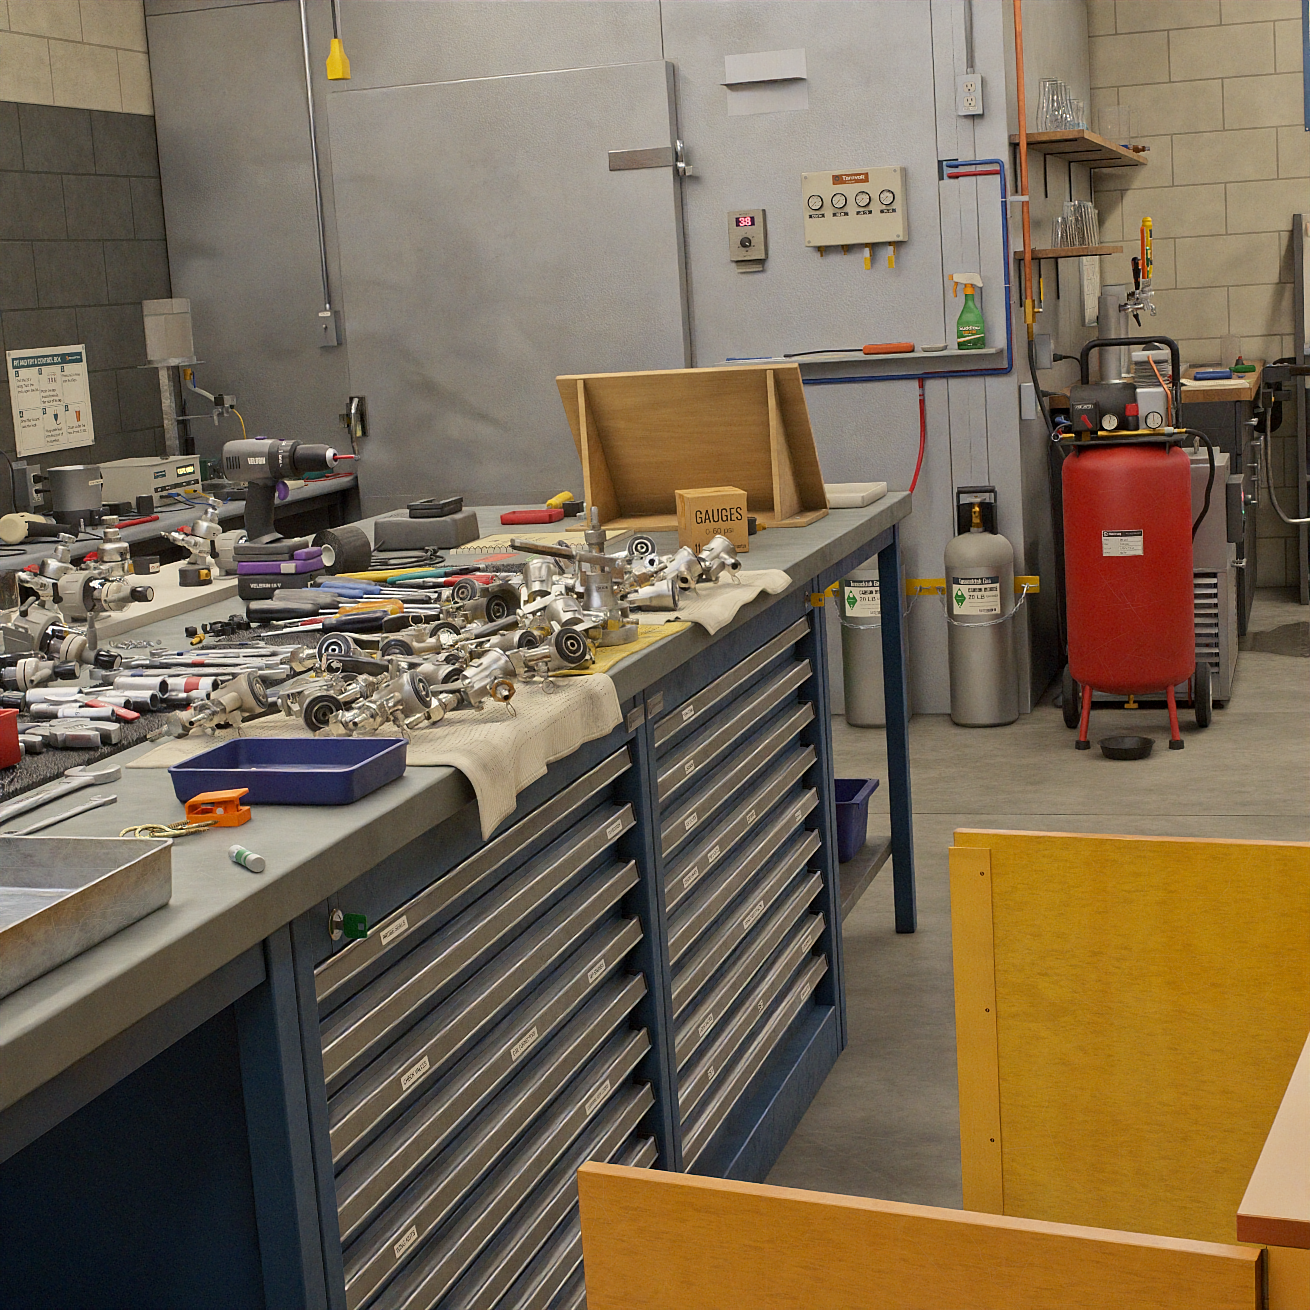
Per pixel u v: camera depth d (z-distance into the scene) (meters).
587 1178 1.465
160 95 7.203
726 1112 3.207
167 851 1.701
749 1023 3.344
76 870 1.742
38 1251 2.000
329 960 1.958
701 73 6.674
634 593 3.062
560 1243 2.579
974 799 5.706
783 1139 3.498
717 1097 3.219
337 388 7.208
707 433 4.083
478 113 6.805
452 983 2.291
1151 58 8.658
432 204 6.902
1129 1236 1.310
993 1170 2.324
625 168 6.695
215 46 7.116
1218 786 5.669
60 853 1.744
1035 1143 2.303
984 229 6.515
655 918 2.854
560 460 6.932
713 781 3.241
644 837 2.816
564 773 2.531
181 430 7.382
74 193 6.759
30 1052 1.438
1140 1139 2.255
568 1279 2.626
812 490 4.129
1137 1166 2.262
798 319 6.725
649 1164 2.845
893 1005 4.153
